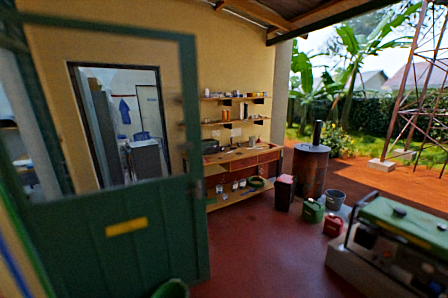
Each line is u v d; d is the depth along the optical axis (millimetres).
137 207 1204
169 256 1424
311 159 2620
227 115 2634
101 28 867
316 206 2374
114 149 3154
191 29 2208
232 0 1910
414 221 1364
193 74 1118
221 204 2538
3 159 838
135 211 1205
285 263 1836
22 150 3205
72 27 822
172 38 1014
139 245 1286
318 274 1718
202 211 1436
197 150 1271
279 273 1734
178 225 1388
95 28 858
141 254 1313
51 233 1020
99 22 858
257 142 3022
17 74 1484
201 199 1400
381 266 1456
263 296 1539
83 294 1199
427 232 1255
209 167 2874
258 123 3006
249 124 3064
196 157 1282
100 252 1174
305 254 1935
